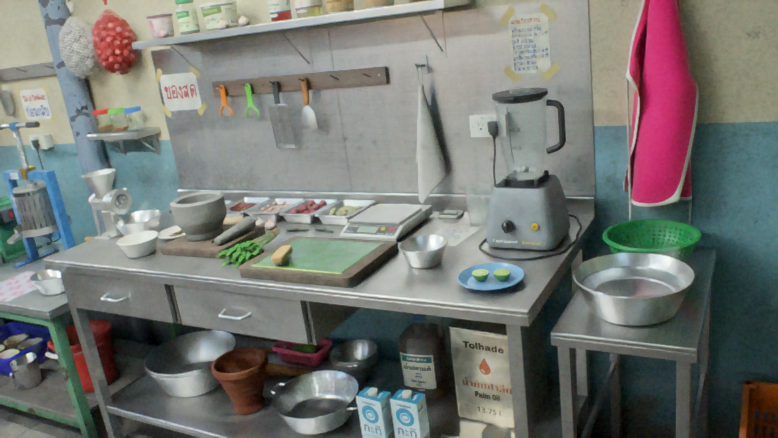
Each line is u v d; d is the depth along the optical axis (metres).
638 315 1.517
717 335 2.040
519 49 2.042
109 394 2.579
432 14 2.139
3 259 3.110
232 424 2.342
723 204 1.911
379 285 1.769
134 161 3.043
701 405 2.061
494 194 1.885
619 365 2.159
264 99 2.570
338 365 2.471
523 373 1.610
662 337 1.484
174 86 2.770
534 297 1.580
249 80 2.552
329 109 2.444
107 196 2.471
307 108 2.432
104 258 2.305
